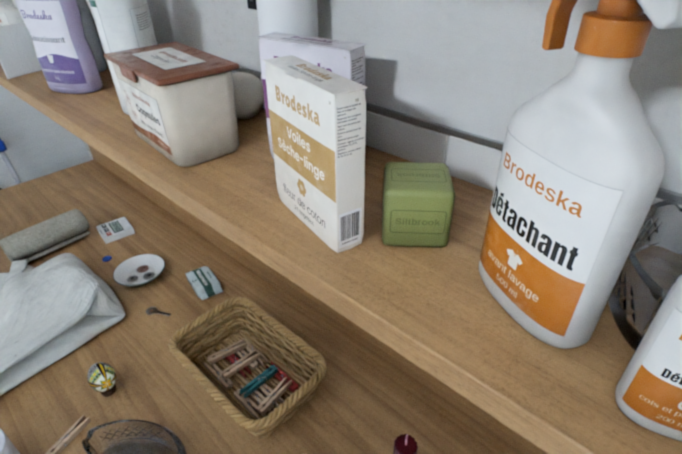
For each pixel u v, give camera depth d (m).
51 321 0.810
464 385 0.309
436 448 0.668
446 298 0.362
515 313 0.334
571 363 0.308
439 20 0.466
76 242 1.116
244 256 1.004
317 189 0.400
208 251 1.078
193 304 0.928
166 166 0.567
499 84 0.451
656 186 0.241
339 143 0.350
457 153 0.517
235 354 0.811
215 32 0.749
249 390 0.727
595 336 0.327
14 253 1.002
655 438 0.263
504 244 0.330
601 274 0.273
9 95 1.359
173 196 0.536
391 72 0.536
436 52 0.484
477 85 0.468
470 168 0.513
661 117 0.369
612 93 0.243
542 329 0.315
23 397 0.751
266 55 0.500
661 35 0.346
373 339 0.781
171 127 0.526
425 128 0.533
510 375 0.301
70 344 0.819
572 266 0.277
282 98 0.402
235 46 0.728
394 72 0.533
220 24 0.730
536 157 0.280
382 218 0.428
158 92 0.502
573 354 0.314
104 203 1.270
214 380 0.771
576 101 0.251
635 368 0.260
